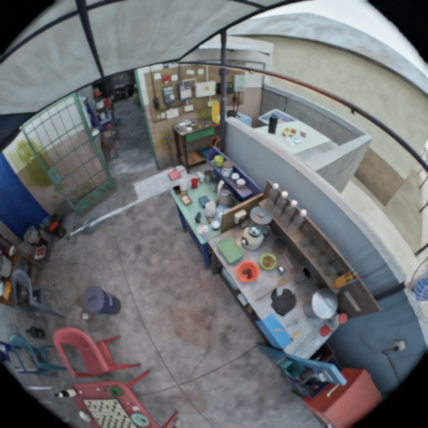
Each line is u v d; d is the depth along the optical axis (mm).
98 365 915
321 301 856
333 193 874
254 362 1312
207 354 1404
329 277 850
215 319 1669
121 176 3231
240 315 1688
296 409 762
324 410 379
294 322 931
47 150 1700
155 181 3082
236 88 2660
